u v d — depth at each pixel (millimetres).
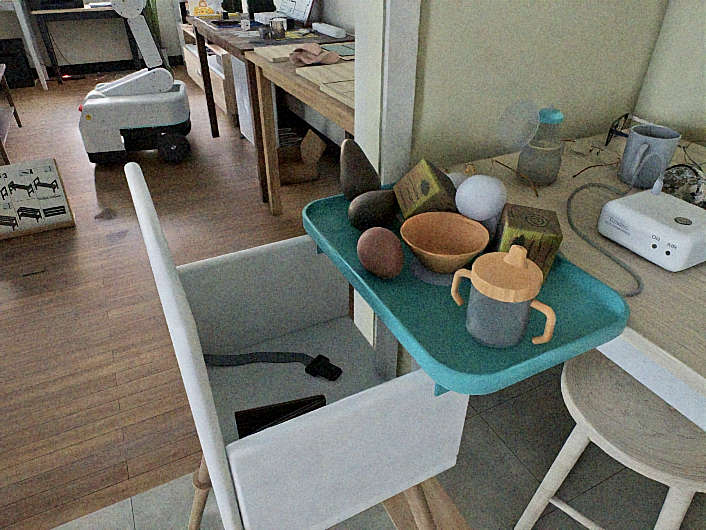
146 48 2752
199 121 3624
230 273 717
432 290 624
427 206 685
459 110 978
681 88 1112
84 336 1656
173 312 351
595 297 610
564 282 638
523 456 1268
